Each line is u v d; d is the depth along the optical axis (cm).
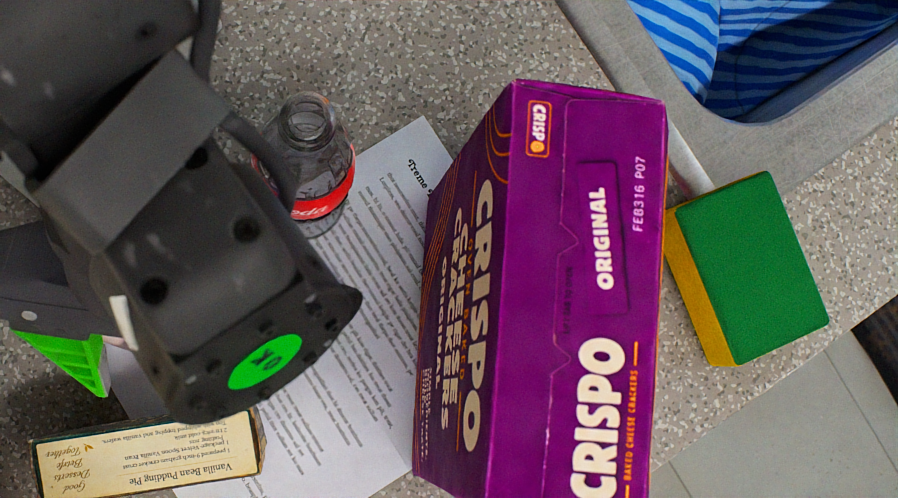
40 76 21.5
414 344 57.6
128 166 23.7
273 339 26.4
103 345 43.6
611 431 35.9
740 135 59.3
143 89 23.7
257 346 26.1
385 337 57.6
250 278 23.6
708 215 54.7
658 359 57.8
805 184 59.2
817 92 60.1
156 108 23.9
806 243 58.8
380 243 58.2
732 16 72.3
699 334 57.3
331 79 59.5
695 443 146.6
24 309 37.1
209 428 47.9
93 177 23.4
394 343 57.5
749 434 146.9
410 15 60.1
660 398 57.5
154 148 23.9
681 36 69.6
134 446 47.8
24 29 20.9
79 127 25.4
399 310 57.8
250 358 26.4
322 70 59.6
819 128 59.4
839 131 59.3
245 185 27.1
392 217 58.4
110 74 22.8
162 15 22.1
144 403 56.9
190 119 24.2
